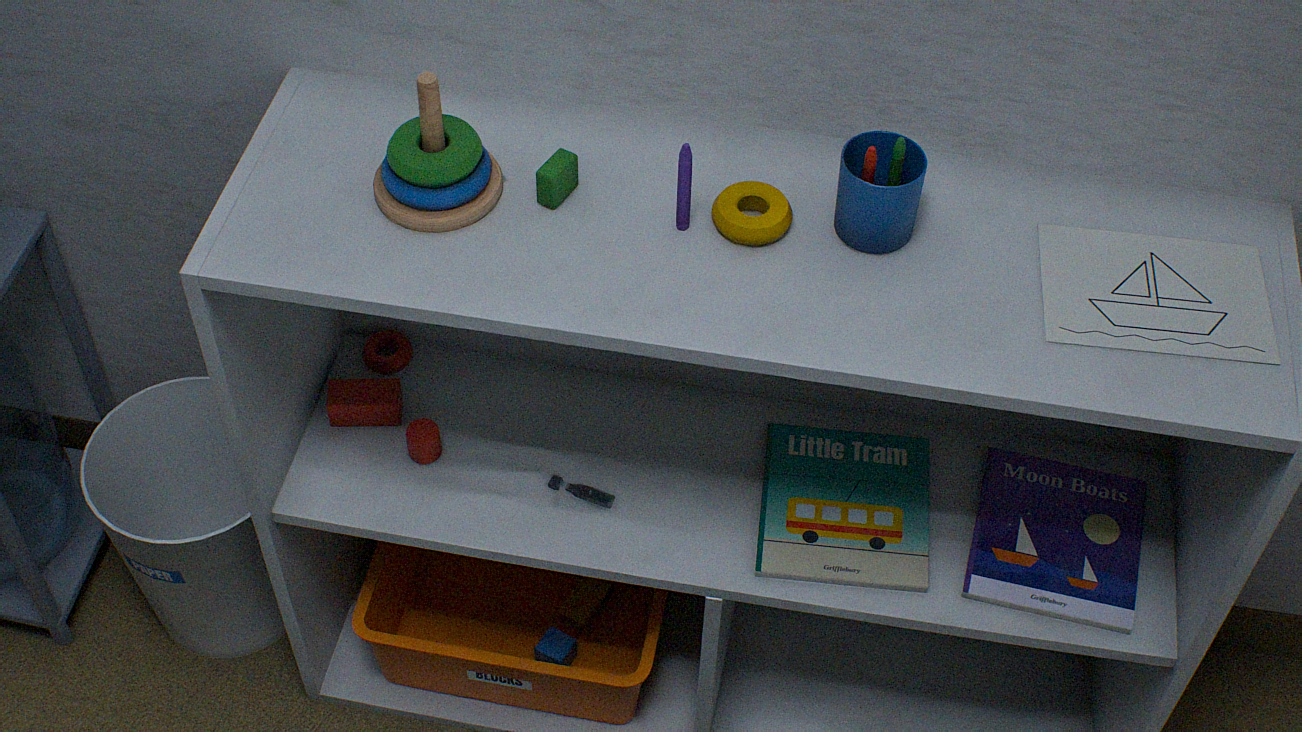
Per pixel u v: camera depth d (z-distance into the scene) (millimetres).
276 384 1641
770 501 1686
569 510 1689
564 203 1454
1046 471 1716
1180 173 1471
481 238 1422
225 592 1879
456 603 2049
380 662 1928
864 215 1381
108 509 1904
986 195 1471
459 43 1523
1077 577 1624
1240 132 1421
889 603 1615
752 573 1638
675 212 1448
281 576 1755
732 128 1528
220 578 1851
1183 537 1637
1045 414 1314
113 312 1947
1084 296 1383
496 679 1894
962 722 1945
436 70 1554
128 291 1909
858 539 1654
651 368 1803
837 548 1646
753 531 1674
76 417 2142
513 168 1486
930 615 1606
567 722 1940
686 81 1506
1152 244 1428
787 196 1465
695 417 1777
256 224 1432
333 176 1476
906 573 1626
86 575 2038
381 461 1729
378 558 1931
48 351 2037
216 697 1971
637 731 1933
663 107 1536
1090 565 1634
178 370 2011
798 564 1632
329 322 1788
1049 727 1939
